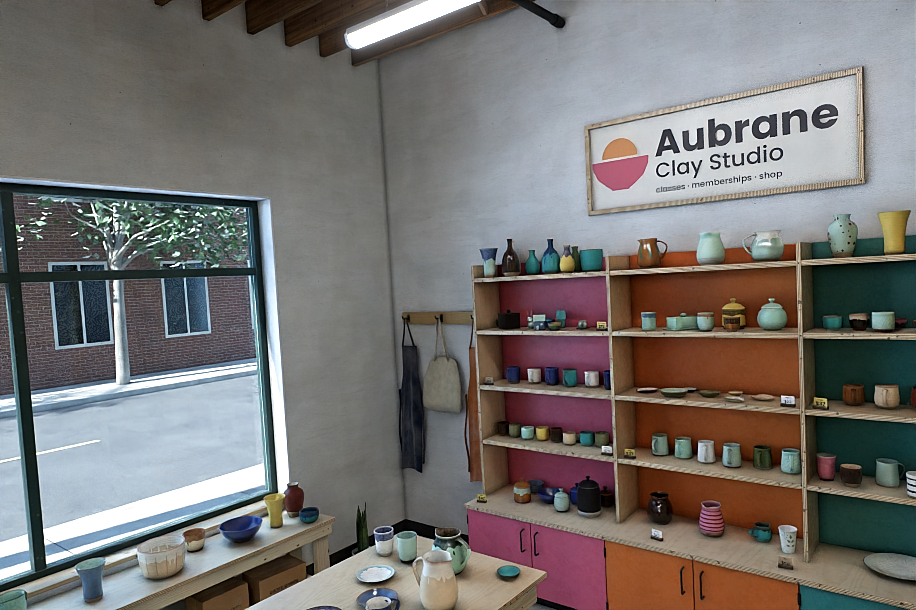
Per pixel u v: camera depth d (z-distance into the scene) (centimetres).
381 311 463.5
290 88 402.7
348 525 436.7
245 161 376.9
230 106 369.5
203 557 328.8
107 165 316.1
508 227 403.9
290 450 399.9
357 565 250.0
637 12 342.3
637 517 349.1
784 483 289.6
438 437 454.2
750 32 308.7
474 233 420.9
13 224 296.2
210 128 359.6
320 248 420.1
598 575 332.8
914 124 271.9
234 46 372.0
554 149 379.5
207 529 355.5
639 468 360.3
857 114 282.5
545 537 351.5
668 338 344.4
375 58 432.3
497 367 409.0
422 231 449.0
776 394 312.9
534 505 376.0
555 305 386.1
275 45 394.2
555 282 384.9
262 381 401.8
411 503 475.9
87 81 309.3
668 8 332.0
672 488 349.3
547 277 358.3
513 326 387.9
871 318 286.1
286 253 399.0
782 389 311.1
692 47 326.0
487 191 411.9
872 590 259.0
